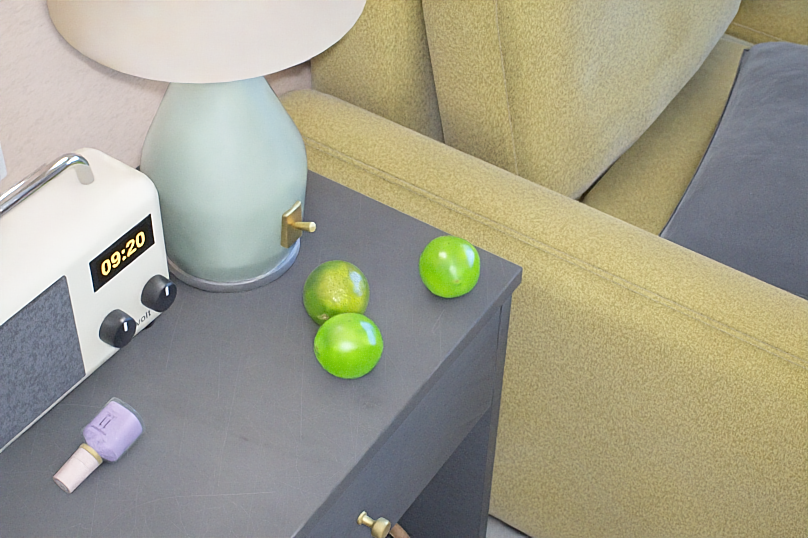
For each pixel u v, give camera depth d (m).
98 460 1.065
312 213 1.285
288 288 1.218
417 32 1.398
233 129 1.114
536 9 1.351
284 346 1.172
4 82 1.142
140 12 0.959
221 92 1.101
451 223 1.351
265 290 1.216
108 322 1.093
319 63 1.450
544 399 1.415
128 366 1.153
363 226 1.275
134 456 1.089
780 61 1.546
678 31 1.572
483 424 1.377
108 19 0.973
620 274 1.283
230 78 0.986
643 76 1.527
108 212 1.058
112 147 1.302
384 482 1.180
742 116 1.490
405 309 1.204
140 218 1.081
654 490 1.397
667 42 1.557
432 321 1.195
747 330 1.237
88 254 1.047
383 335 1.183
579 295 1.302
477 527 1.491
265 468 1.084
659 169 1.616
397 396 1.137
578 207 1.331
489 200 1.337
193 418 1.116
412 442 1.200
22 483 1.069
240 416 1.119
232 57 0.978
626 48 1.489
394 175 1.373
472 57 1.359
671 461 1.359
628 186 1.602
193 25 0.960
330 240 1.261
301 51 1.000
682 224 1.415
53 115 1.212
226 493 1.067
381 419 1.120
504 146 1.413
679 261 1.281
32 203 1.058
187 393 1.134
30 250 1.023
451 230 1.353
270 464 1.087
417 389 1.143
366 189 1.388
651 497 1.405
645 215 1.568
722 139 1.473
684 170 1.612
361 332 1.119
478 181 1.352
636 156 1.636
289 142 1.156
